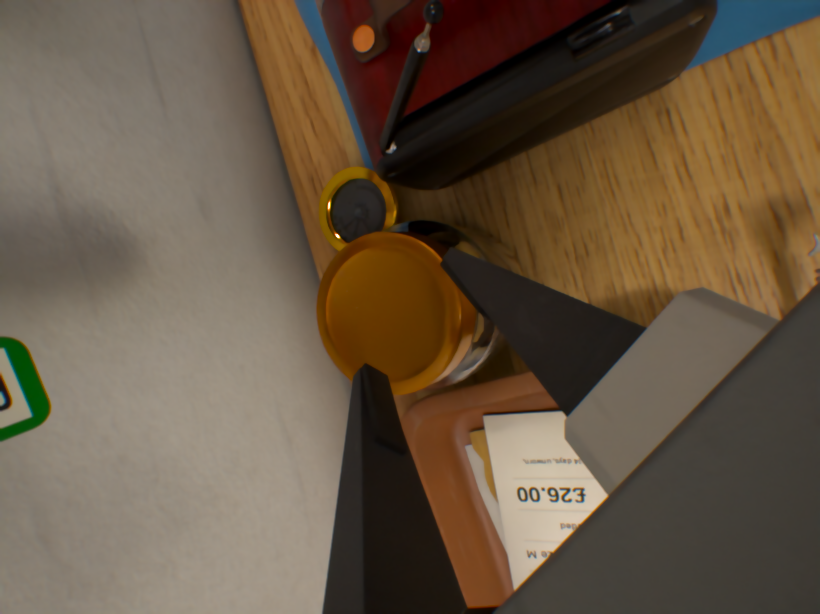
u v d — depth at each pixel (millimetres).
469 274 95
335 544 77
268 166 280
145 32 220
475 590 248
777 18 185
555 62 146
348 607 63
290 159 285
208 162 236
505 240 241
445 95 159
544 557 251
